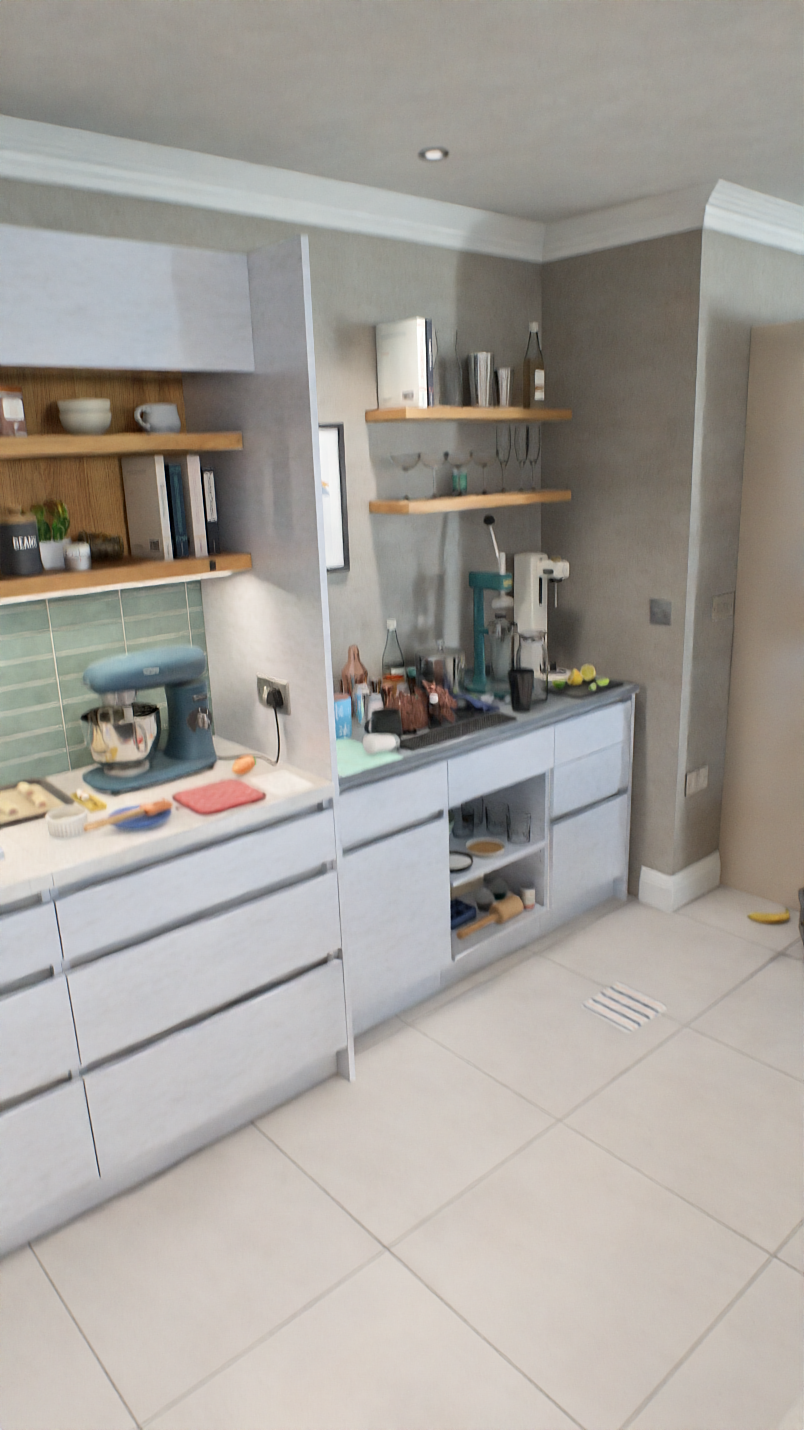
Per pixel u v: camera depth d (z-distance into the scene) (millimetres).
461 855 3038
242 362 2171
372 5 1540
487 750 2852
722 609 3302
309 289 2006
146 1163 2228
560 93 1954
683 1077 2535
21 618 2299
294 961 2346
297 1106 2478
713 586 3241
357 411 2881
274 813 2200
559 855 3211
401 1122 2404
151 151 2205
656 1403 1648
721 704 3436
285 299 2053
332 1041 2491
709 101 2018
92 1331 1830
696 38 1699
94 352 1937
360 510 2963
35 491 2265
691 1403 1645
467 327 3117
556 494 3281
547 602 3612
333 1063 2594
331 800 2337
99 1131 2053
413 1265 1967
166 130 2088
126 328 1972
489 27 1636
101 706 2486
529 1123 2383
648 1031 2745
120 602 2466
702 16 1610
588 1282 1908
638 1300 1860
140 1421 1647
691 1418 1618
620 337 3116
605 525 3328
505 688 3204
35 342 1854
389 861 2658
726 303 2973
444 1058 2658
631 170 2515
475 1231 2050
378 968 2712
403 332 2768
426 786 2702
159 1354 1778
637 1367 1718
